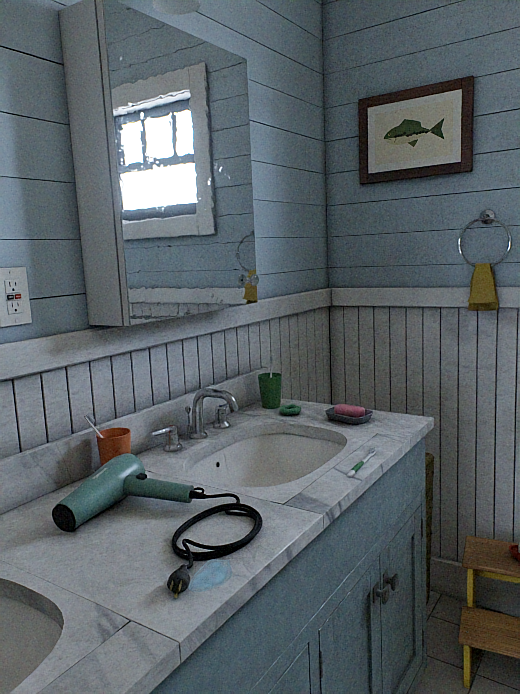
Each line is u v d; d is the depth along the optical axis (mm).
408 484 1477
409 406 2162
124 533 991
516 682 1746
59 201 1212
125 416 1357
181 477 1227
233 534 969
